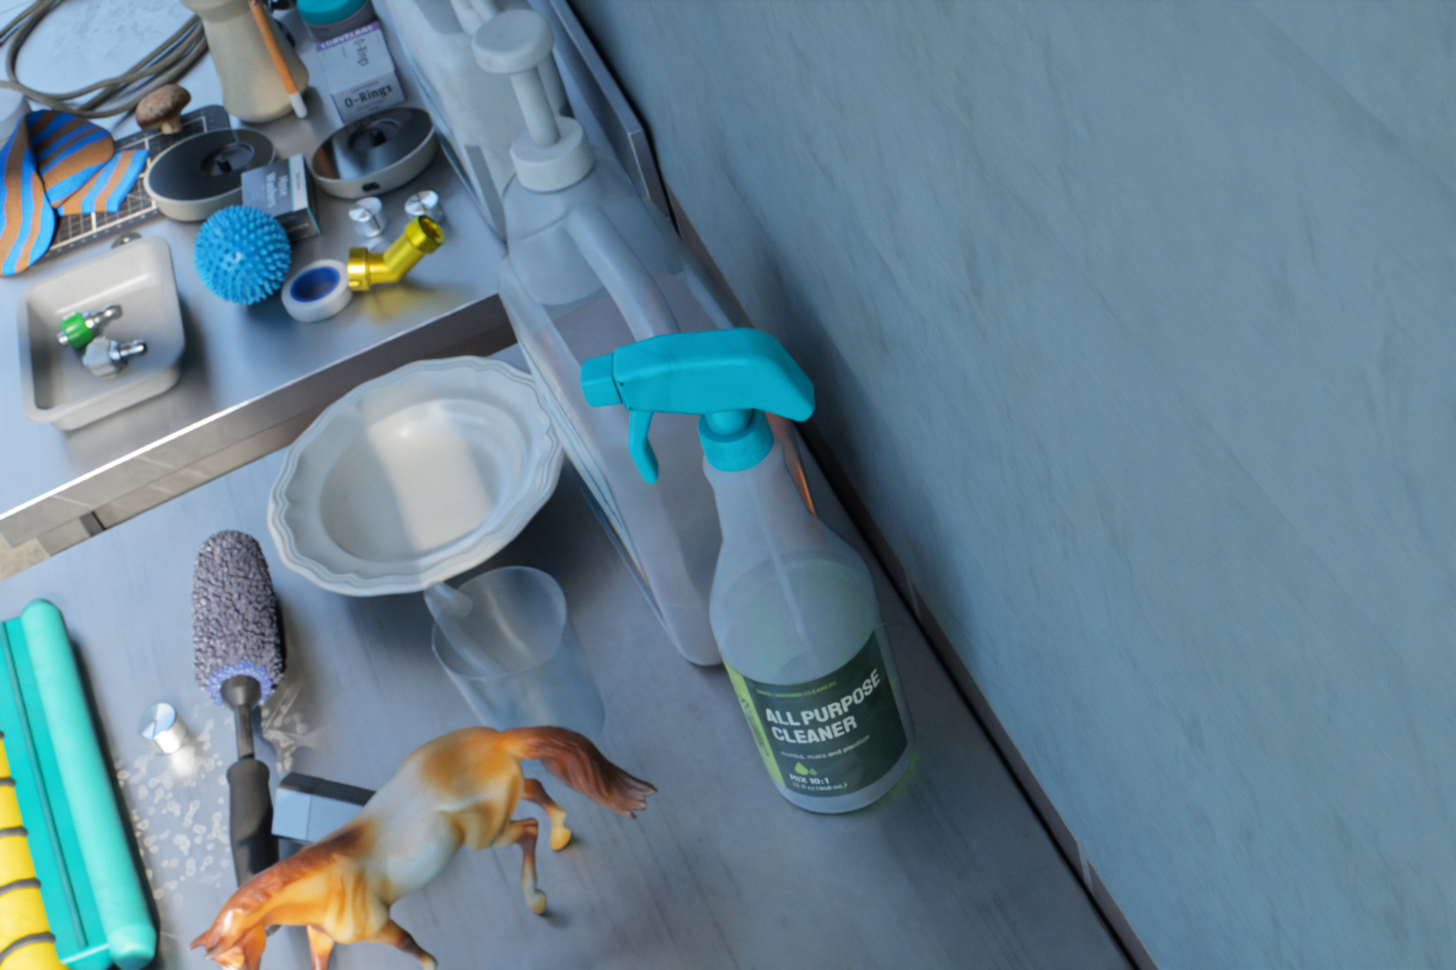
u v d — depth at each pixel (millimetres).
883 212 770
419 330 1278
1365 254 411
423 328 1279
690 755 1048
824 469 1203
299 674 1082
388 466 1177
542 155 958
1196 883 775
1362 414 441
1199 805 732
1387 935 581
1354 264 417
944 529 967
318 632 1102
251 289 1263
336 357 1256
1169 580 632
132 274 1300
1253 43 419
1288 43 405
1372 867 571
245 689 1034
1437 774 505
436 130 1352
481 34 913
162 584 1127
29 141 1349
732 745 1053
